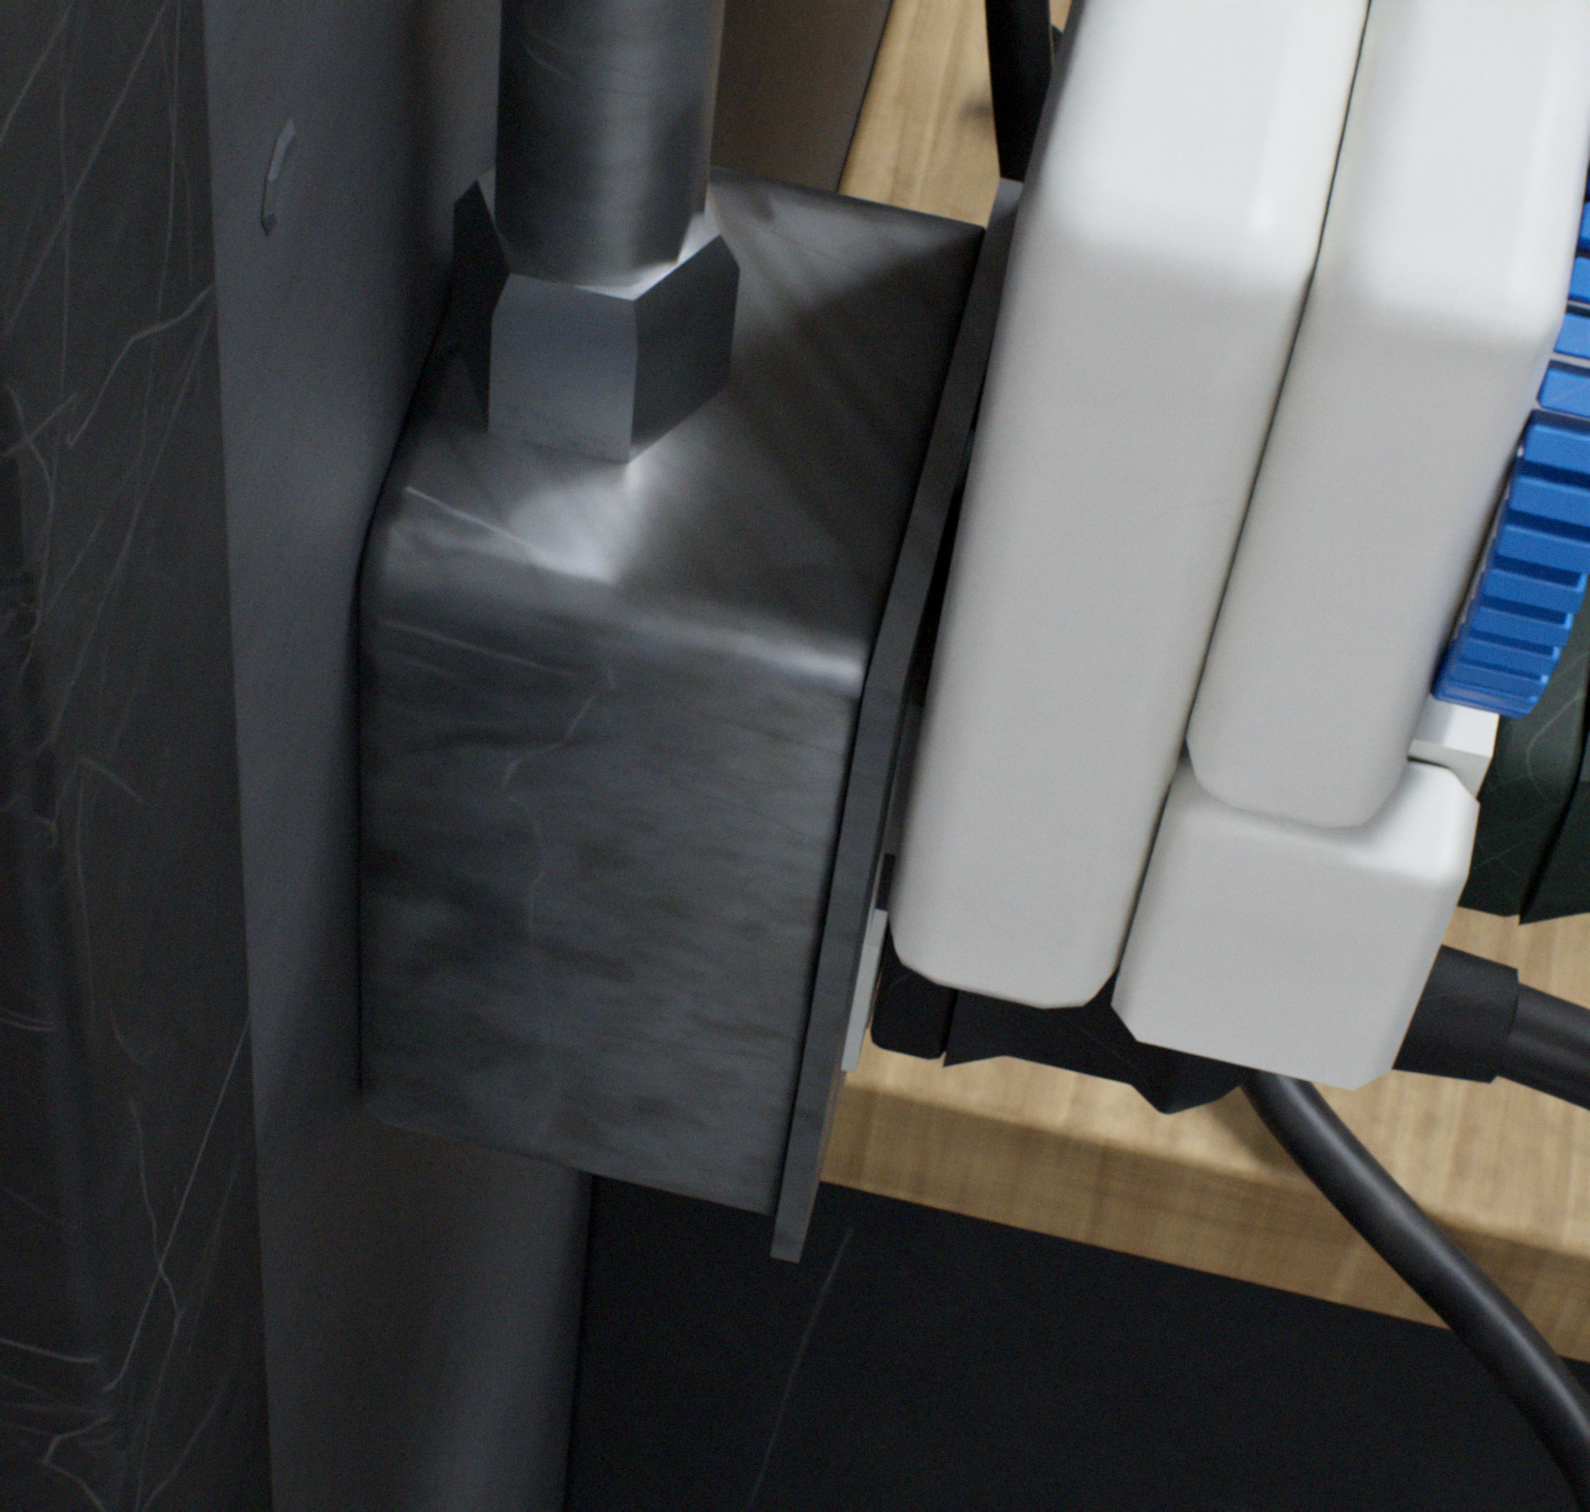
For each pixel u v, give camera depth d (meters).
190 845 0.323
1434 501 0.328
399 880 0.413
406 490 0.377
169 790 0.310
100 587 0.273
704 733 0.381
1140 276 0.315
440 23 0.356
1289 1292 0.756
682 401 0.381
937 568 0.386
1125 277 0.315
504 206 0.364
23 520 0.251
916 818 0.384
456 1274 0.590
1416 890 0.371
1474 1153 0.706
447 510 0.376
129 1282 0.339
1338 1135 0.694
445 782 0.397
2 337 0.237
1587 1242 0.699
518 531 0.375
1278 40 0.322
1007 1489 0.845
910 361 0.389
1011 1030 0.440
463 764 0.394
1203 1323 0.772
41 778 0.272
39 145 0.234
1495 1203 0.702
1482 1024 0.437
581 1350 0.836
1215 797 0.369
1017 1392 0.810
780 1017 0.418
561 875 0.406
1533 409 0.328
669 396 0.378
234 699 0.327
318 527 0.354
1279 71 0.321
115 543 0.275
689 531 0.377
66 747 0.274
